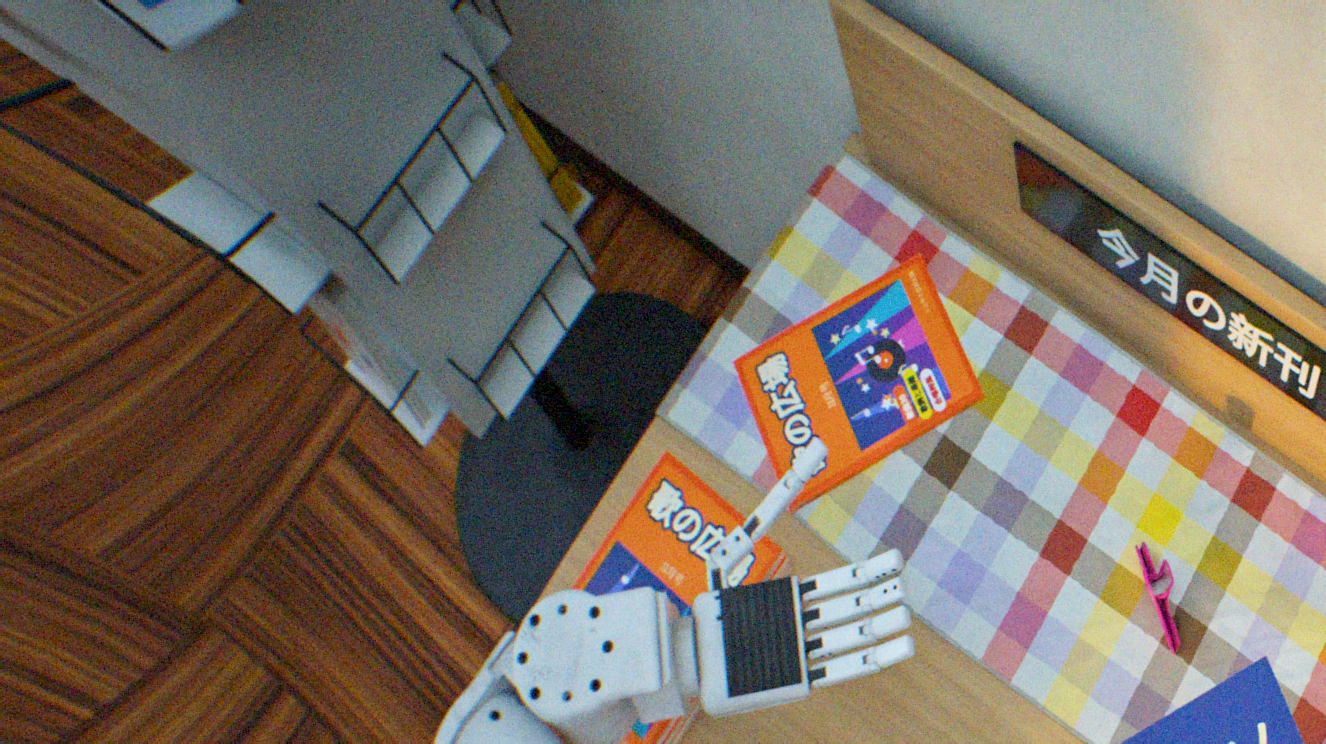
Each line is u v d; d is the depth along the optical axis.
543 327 1.337
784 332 1.132
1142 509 1.106
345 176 1.015
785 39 1.195
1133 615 1.074
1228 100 0.867
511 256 1.267
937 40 1.035
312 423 1.738
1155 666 1.060
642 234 1.865
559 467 1.692
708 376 1.124
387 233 1.083
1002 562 1.083
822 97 1.241
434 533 1.693
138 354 1.759
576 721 0.809
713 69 1.347
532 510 1.683
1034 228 1.102
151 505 1.684
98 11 0.852
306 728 1.591
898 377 1.125
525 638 0.808
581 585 1.019
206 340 1.773
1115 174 0.980
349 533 1.685
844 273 1.168
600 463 1.694
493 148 1.117
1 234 1.807
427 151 1.091
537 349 1.328
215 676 1.608
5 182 1.834
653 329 1.793
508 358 1.323
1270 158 0.886
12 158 1.848
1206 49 0.841
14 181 1.836
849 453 1.098
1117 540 1.095
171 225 0.986
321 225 1.013
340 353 1.778
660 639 0.838
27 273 1.790
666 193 1.761
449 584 1.670
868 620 0.909
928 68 1.009
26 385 1.734
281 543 1.675
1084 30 0.906
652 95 1.513
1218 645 1.069
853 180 1.201
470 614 1.658
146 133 1.064
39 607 1.632
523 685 0.799
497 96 1.148
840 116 1.248
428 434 1.289
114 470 1.699
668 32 1.345
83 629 1.624
